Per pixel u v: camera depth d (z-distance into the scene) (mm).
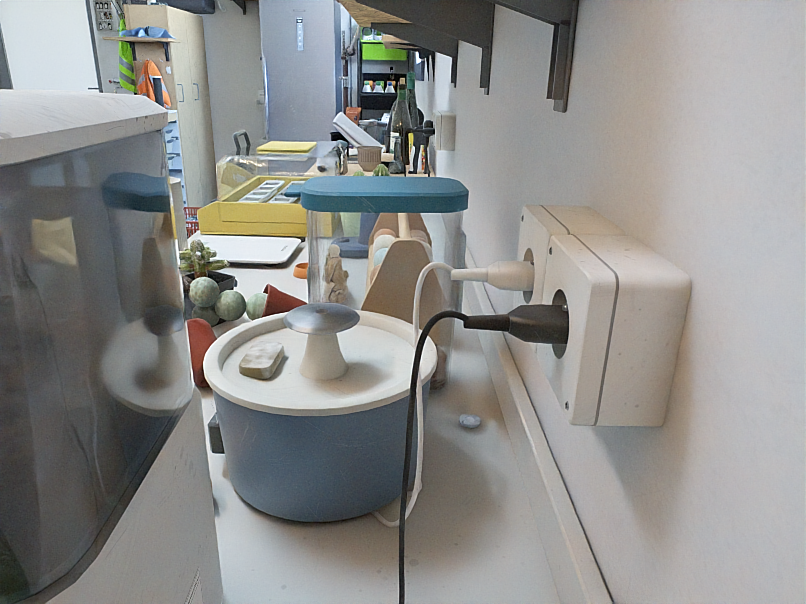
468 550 467
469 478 551
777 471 216
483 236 945
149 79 4521
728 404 248
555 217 393
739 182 243
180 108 4768
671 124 304
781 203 217
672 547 295
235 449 484
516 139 698
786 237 213
